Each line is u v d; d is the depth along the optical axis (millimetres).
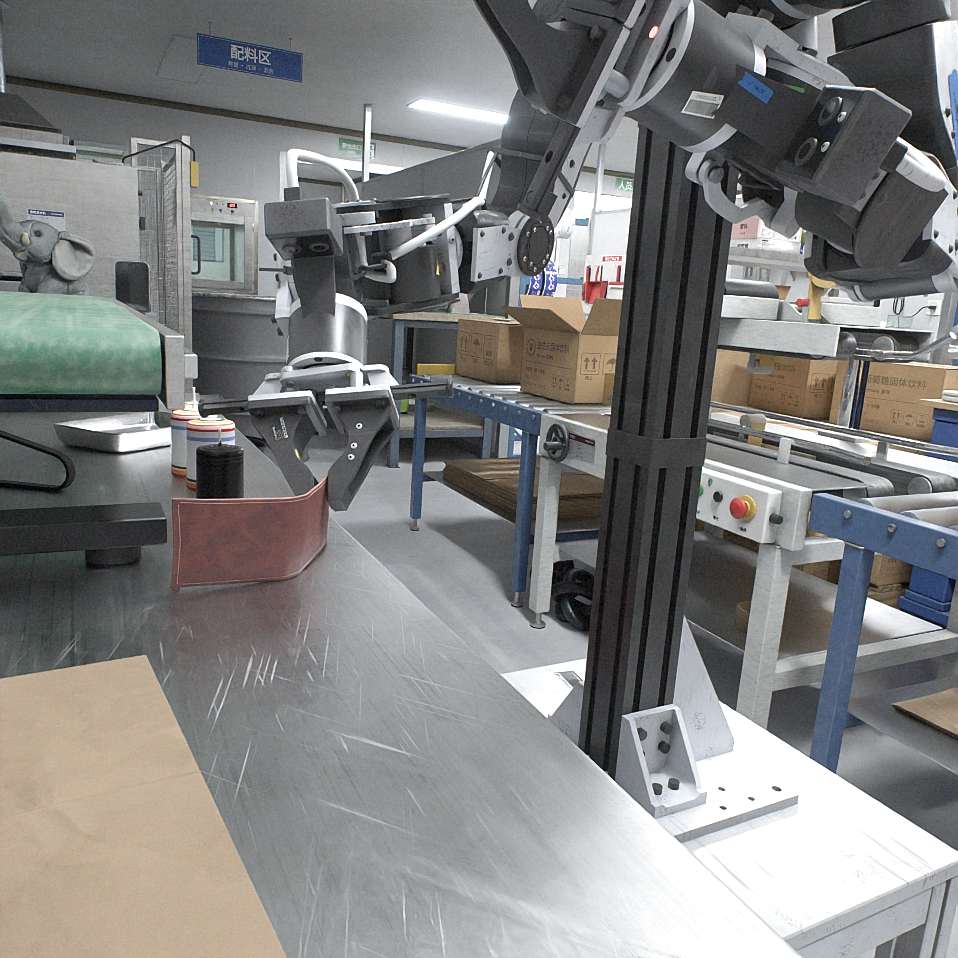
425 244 657
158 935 216
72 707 327
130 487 678
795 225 496
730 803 728
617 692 735
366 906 231
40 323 443
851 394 2095
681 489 705
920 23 499
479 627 2303
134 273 1729
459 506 3639
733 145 410
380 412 534
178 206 3066
